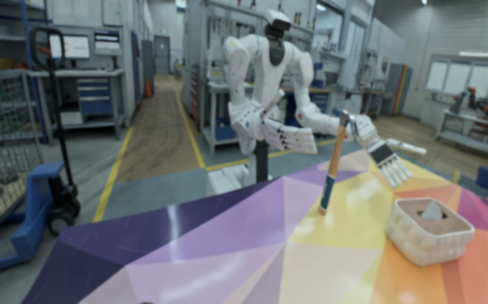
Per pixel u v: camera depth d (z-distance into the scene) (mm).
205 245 397
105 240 361
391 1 6858
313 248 414
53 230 958
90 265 304
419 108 6207
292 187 639
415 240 363
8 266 764
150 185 1645
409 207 427
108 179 1617
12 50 1820
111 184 1562
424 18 5800
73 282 268
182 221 451
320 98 3039
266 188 620
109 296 267
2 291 681
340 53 3928
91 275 289
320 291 323
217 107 3018
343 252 406
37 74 1669
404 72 5885
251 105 585
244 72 792
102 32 2320
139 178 1713
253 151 1003
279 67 872
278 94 375
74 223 1111
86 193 1397
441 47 5388
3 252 752
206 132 2577
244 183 1388
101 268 306
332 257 393
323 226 480
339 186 666
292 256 392
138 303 270
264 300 305
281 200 569
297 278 346
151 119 3323
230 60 731
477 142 3182
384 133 4158
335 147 475
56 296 241
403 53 6623
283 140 457
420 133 4566
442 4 5216
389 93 5738
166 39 10836
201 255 374
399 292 311
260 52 791
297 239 437
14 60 1857
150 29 8338
